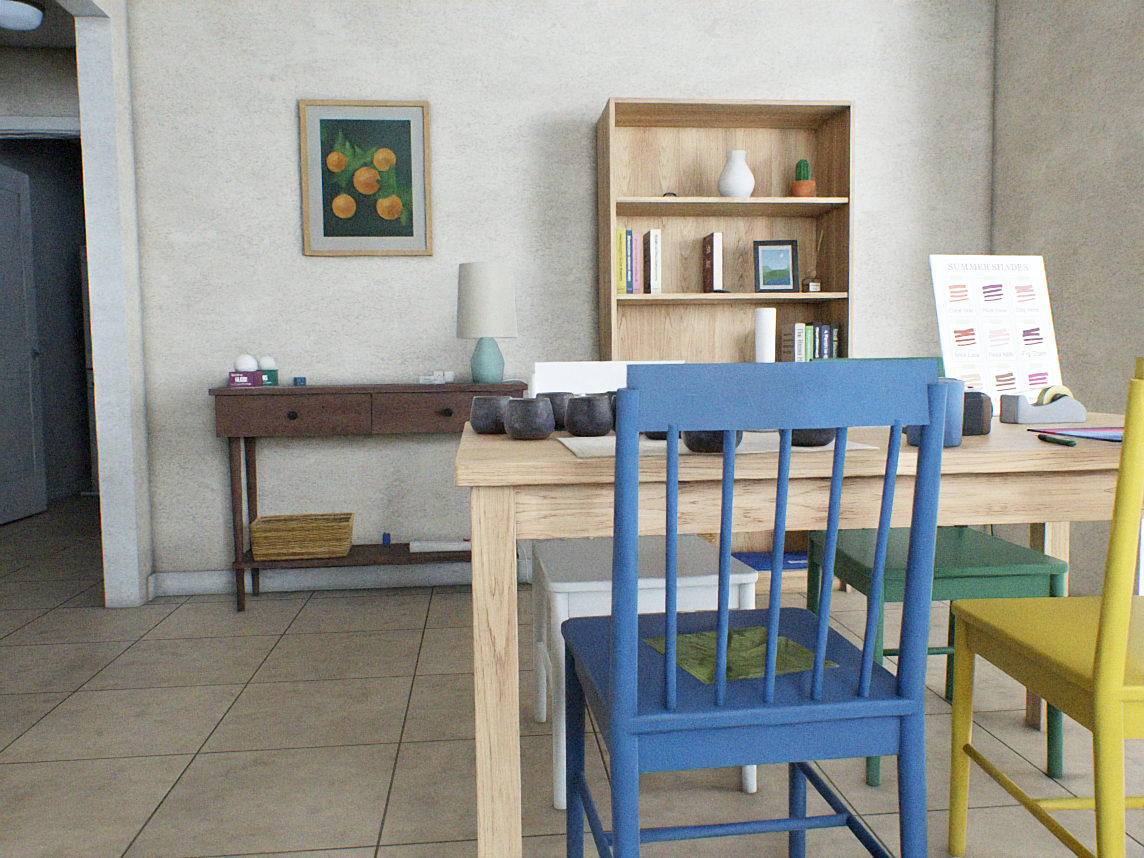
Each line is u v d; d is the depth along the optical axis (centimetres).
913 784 114.6
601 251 350.3
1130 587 115.5
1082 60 315.6
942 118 369.0
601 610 180.3
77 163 648.1
